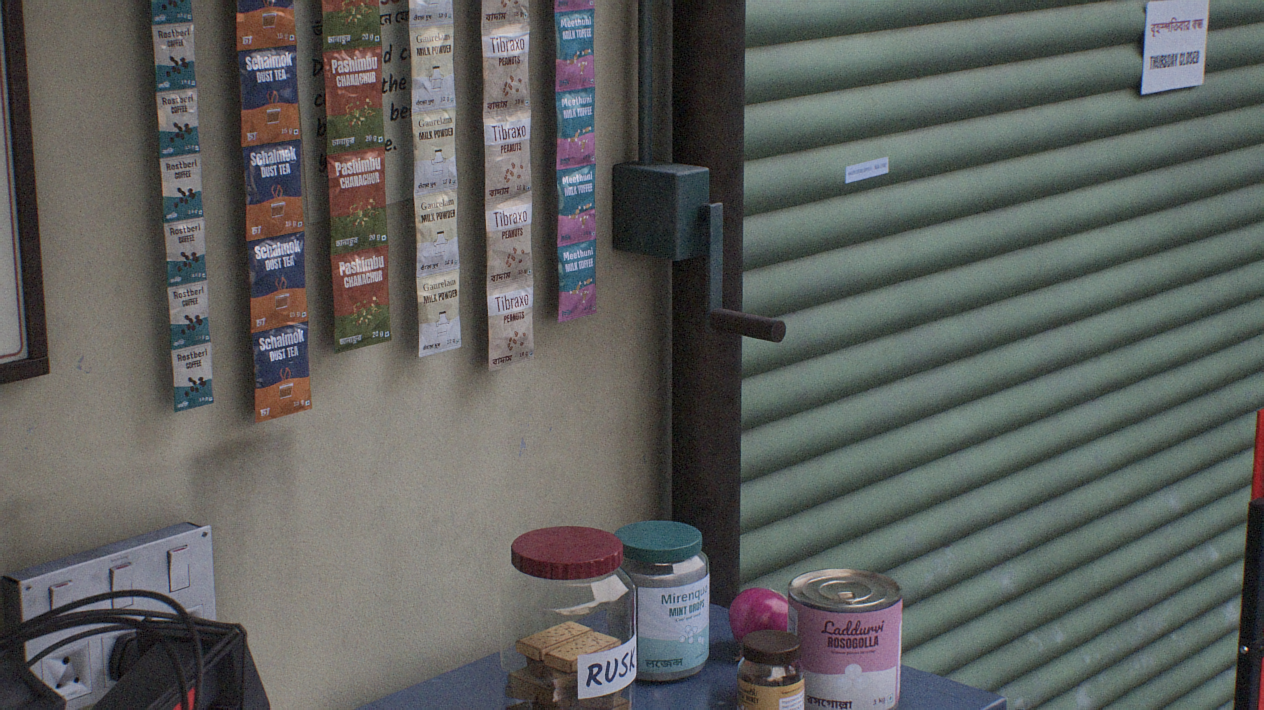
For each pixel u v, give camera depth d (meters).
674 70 2.402
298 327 2.072
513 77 2.222
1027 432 3.461
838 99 2.936
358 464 2.197
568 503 2.447
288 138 2.024
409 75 2.157
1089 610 3.716
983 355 3.329
